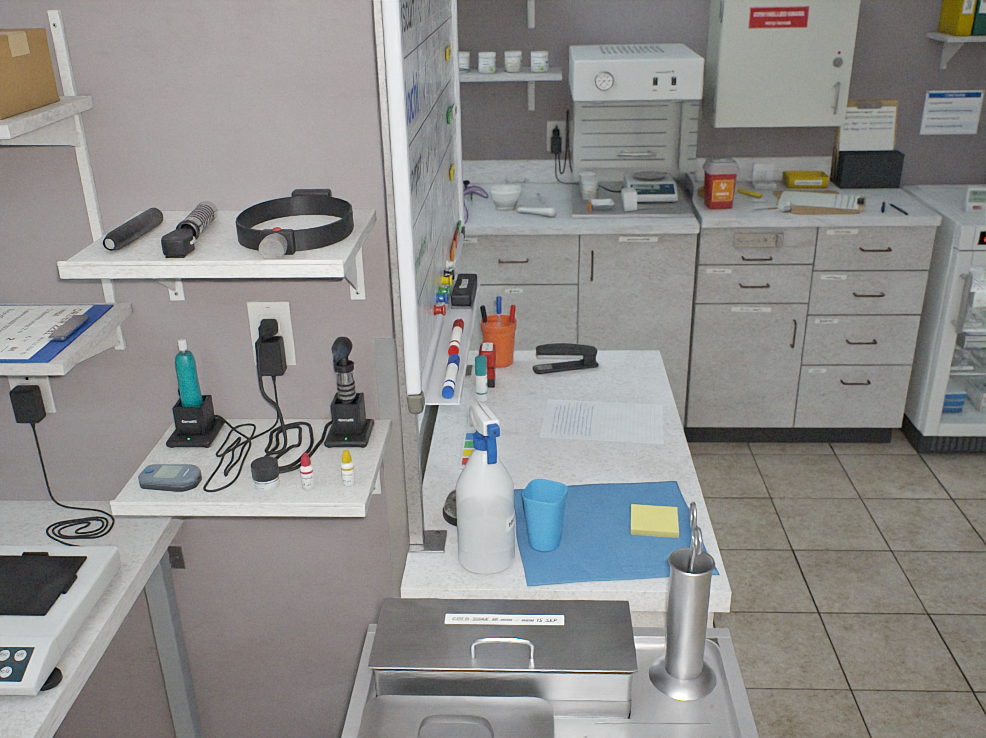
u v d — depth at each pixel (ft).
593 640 3.796
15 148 4.820
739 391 11.532
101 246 4.352
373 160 4.765
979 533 10.161
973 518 10.421
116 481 5.624
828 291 10.958
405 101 3.775
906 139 11.941
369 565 5.796
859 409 11.561
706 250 10.819
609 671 3.648
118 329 5.174
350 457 4.664
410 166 4.143
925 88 11.678
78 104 4.521
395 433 5.402
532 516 4.781
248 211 4.548
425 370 4.595
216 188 4.861
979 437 11.511
